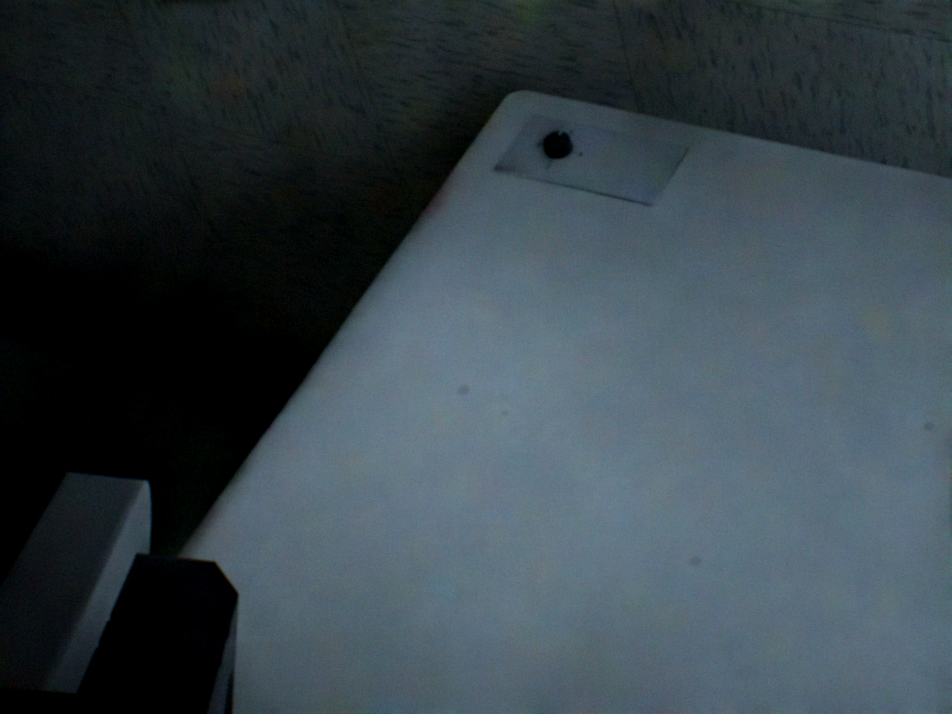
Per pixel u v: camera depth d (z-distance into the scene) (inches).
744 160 64.43
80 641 3.97
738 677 50.57
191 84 81.97
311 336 91.91
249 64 78.96
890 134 64.58
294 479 58.24
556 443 57.43
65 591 4.09
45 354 97.53
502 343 60.66
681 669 51.08
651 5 65.69
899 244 60.50
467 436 58.24
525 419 58.31
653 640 51.91
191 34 79.44
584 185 64.88
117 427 93.05
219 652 4.27
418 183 79.13
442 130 75.92
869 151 65.61
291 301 90.52
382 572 55.18
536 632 52.78
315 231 85.31
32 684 3.61
